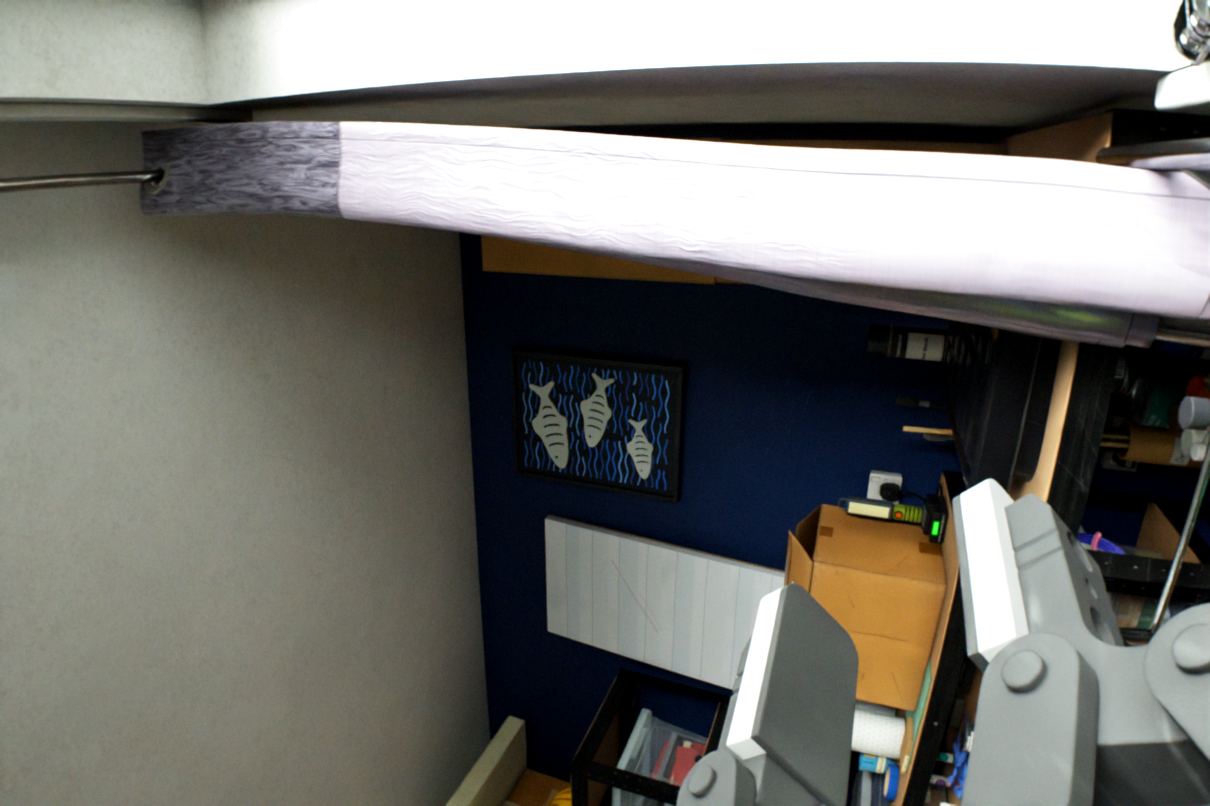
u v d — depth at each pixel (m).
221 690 1.456
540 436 2.247
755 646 0.122
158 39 0.859
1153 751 0.059
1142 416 1.302
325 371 1.691
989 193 0.602
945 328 1.741
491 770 2.353
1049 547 0.090
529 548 2.440
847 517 1.757
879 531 1.691
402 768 2.186
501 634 2.606
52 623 1.081
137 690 1.250
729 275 0.838
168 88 0.887
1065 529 0.094
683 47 0.700
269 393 1.527
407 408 2.031
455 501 2.348
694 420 2.070
